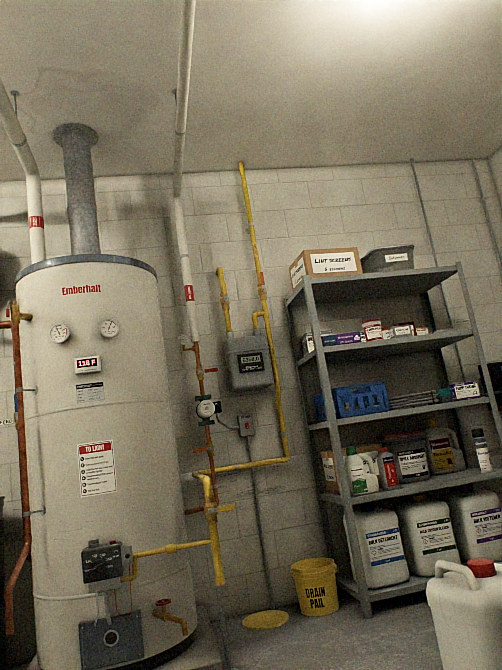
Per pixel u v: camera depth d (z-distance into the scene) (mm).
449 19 2436
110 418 2214
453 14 2409
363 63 2642
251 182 3483
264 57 2495
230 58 2468
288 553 2962
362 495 2672
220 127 2986
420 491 2701
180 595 2226
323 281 2889
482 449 2843
